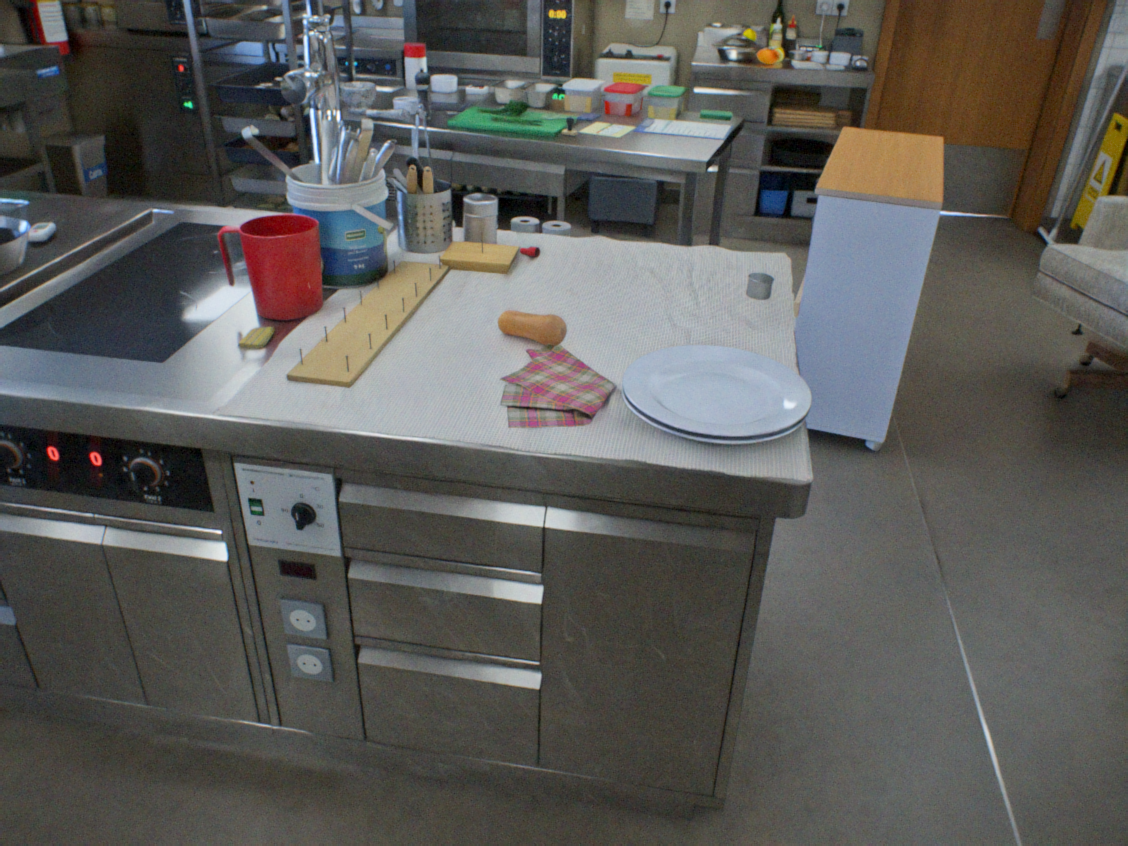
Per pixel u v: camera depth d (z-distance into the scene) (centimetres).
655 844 179.3
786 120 461.4
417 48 363.0
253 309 176.9
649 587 149.5
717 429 134.1
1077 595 247.9
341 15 523.5
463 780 189.8
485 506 148.7
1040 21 489.0
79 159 472.9
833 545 263.9
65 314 172.3
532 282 192.8
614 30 505.1
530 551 149.9
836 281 284.5
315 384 150.9
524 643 160.5
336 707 177.3
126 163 514.1
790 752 199.6
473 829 181.0
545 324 162.5
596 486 135.8
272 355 160.0
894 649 227.9
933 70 509.4
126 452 153.5
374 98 328.0
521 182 313.7
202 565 164.1
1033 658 226.7
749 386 150.5
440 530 150.9
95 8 502.5
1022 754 200.9
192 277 190.1
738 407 144.2
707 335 172.2
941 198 266.6
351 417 141.9
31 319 169.9
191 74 482.3
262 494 153.2
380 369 156.2
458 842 178.4
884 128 528.7
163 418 143.1
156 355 158.7
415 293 182.5
